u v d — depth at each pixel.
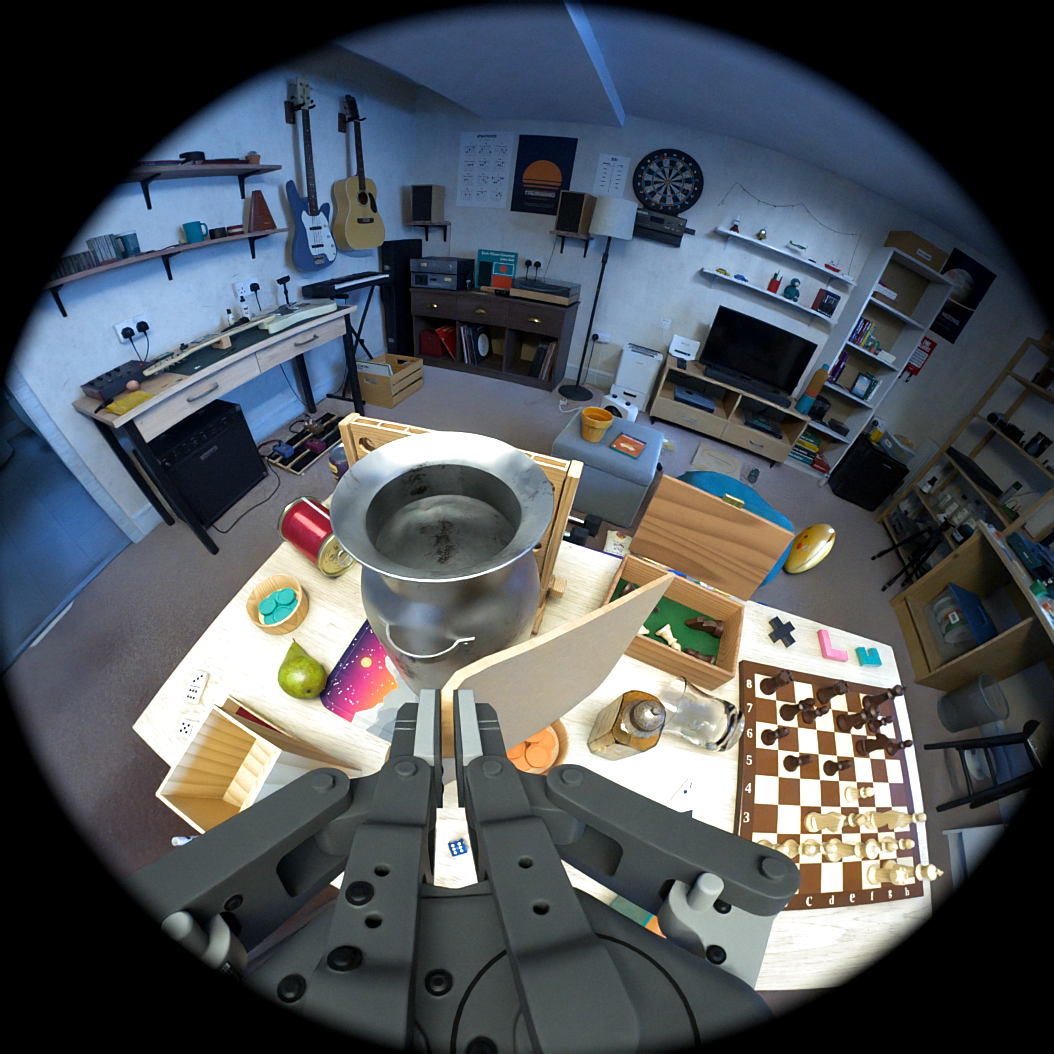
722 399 2.610
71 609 0.911
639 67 0.799
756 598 1.541
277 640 0.423
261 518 1.468
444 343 2.613
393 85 1.232
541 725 0.285
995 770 0.843
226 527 1.396
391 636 0.260
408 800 0.060
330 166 1.310
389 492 0.272
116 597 1.019
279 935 0.320
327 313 1.414
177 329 1.086
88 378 0.793
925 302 1.389
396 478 0.271
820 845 0.276
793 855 0.282
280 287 1.517
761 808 0.335
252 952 0.251
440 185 1.936
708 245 1.826
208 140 0.711
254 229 1.104
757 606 0.579
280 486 1.628
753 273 1.850
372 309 2.338
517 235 2.141
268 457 1.674
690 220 1.743
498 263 2.161
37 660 0.721
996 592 1.233
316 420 1.955
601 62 0.785
